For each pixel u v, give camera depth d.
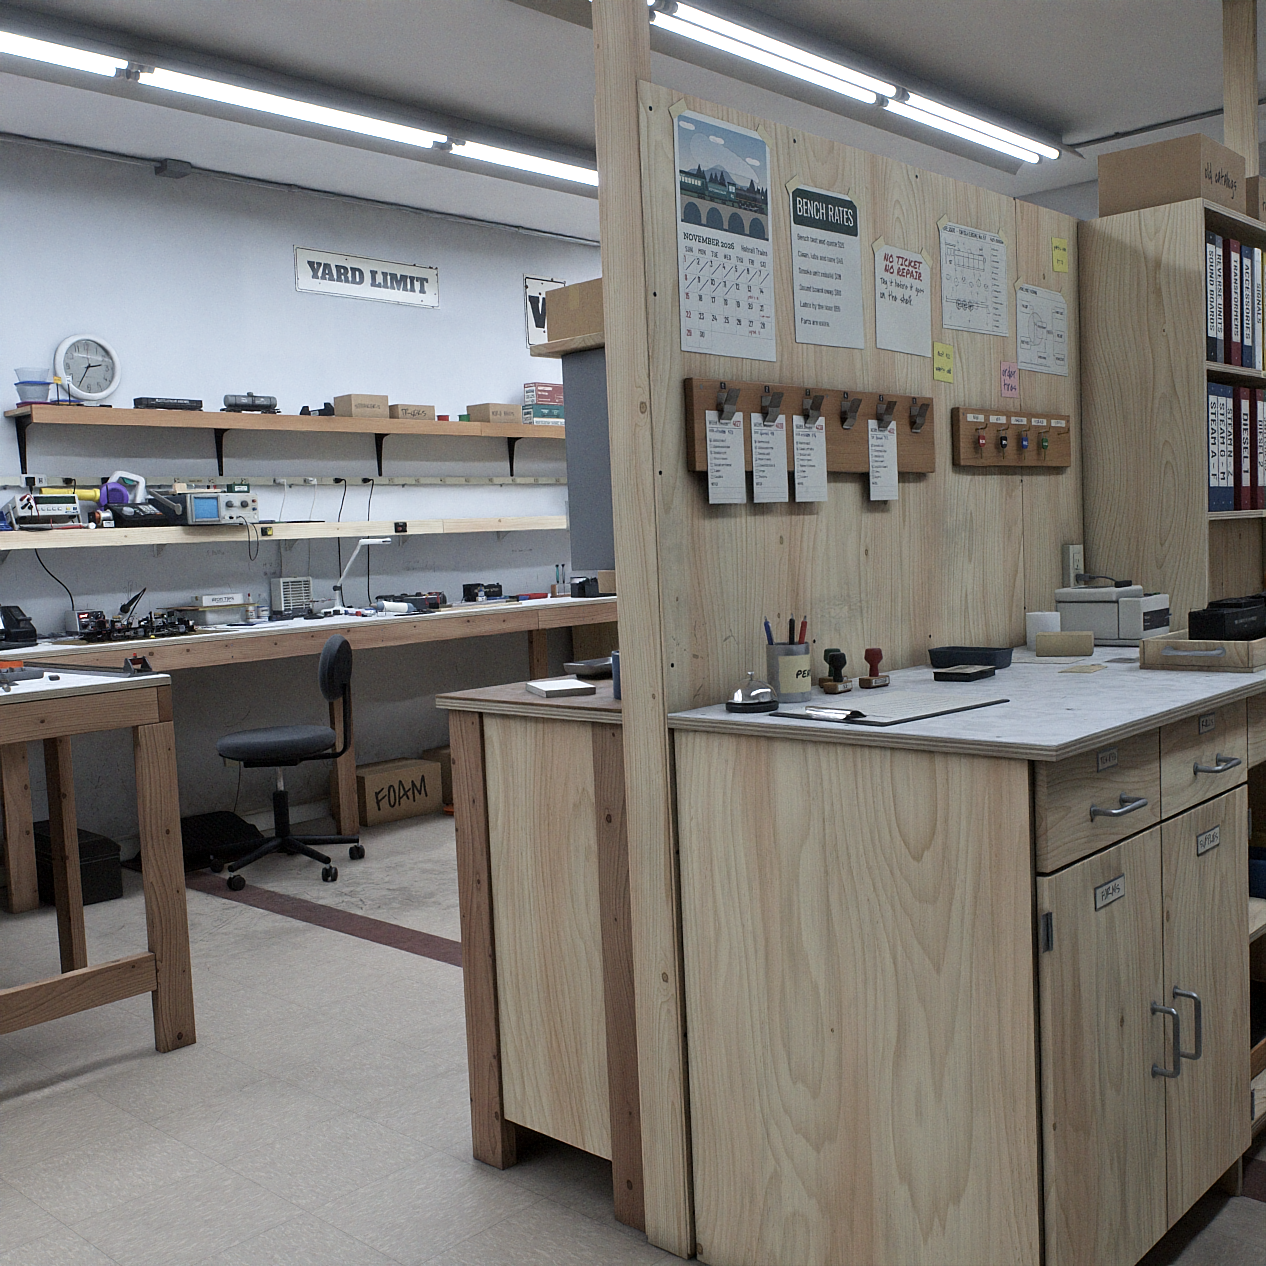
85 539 4.901
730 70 4.254
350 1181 2.546
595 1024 2.362
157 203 5.402
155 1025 3.253
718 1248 2.183
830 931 1.975
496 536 6.743
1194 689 2.155
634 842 2.218
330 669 4.814
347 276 6.063
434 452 6.447
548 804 2.397
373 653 6.209
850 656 2.523
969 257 2.815
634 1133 2.305
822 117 5.121
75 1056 3.250
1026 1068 1.775
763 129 2.299
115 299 5.282
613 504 2.188
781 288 2.347
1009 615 2.974
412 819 5.873
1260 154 5.759
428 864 5.036
